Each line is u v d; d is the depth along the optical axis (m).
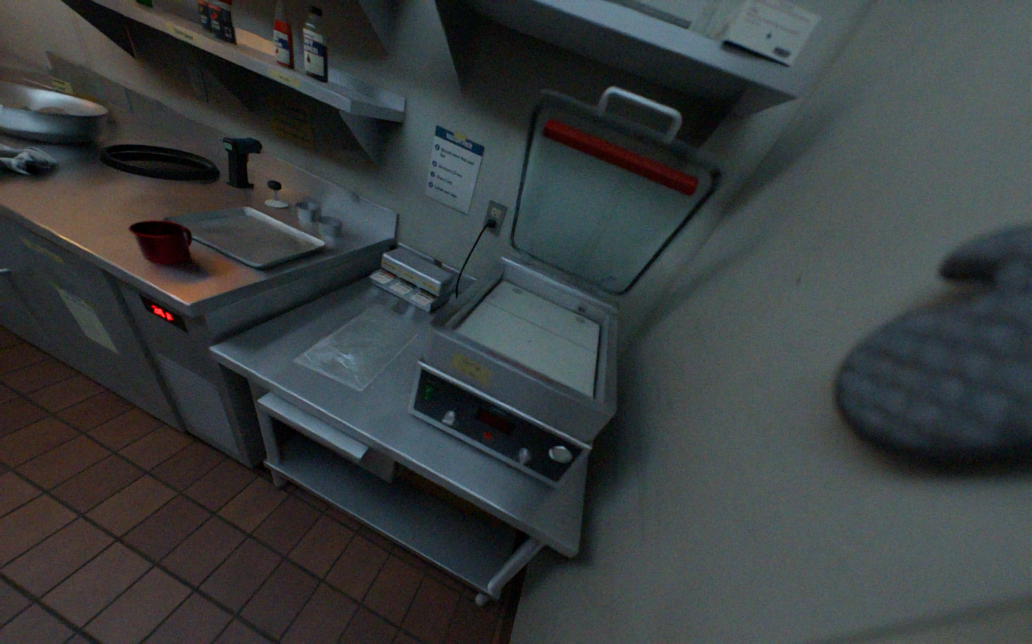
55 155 0.932
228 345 0.741
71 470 1.019
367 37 0.955
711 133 0.680
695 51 0.546
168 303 0.680
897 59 0.489
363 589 1.022
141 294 0.741
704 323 0.690
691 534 0.444
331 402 0.711
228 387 0.843
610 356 0.727
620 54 0.680
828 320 0.390
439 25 0.881
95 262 0.698
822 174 0.535
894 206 0.376
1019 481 0.200
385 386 0.796
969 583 0.200
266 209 1.090
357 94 0.975
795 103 0.731
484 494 0.659
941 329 0.239
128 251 0.722
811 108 0.676
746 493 0.389
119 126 1.231
